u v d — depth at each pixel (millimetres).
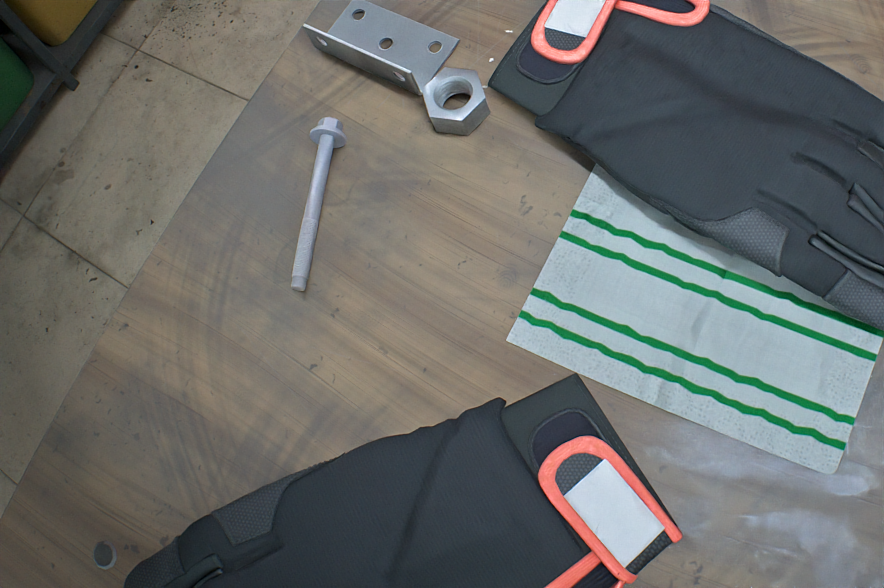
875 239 388
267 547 324
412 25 478
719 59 441
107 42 1585
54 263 1349
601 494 338
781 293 393
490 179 431
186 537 328
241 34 1569
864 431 360
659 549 331
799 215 390
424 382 382
